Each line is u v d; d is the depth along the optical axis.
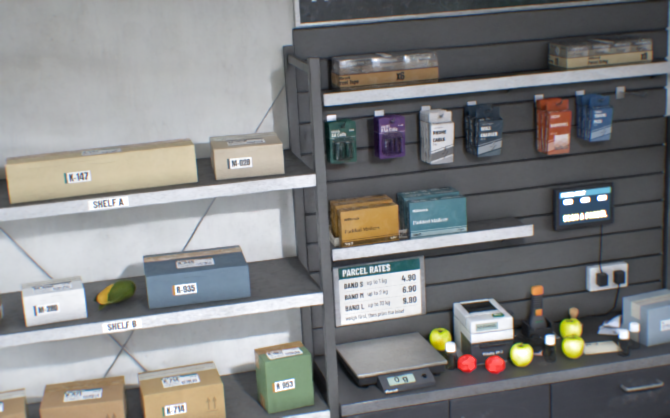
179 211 3.393
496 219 3.618
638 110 3.660
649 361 3.443
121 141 3.298
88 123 3.262
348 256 3.358
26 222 3.290
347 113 3.422
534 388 3.365
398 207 3.512
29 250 3.312
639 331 3.549
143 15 3.224
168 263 3.176
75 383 3.252
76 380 3.447
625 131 3.667
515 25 3.483
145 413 3.152
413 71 3.299
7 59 3.163
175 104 3.310
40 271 3.336
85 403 3.108
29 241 3.306
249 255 3.482
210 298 3.116
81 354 3.430
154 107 3.297
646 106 3.663
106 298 3.103
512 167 3.601
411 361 3.386
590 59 3.411
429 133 3.353
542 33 3.512
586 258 3.750
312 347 3.568
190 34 3.270
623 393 3.447
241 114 3.366
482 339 3.438
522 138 3.584
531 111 3.569
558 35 3.527
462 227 3.439
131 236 3.377
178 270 3.104
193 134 3.345
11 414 3.067
